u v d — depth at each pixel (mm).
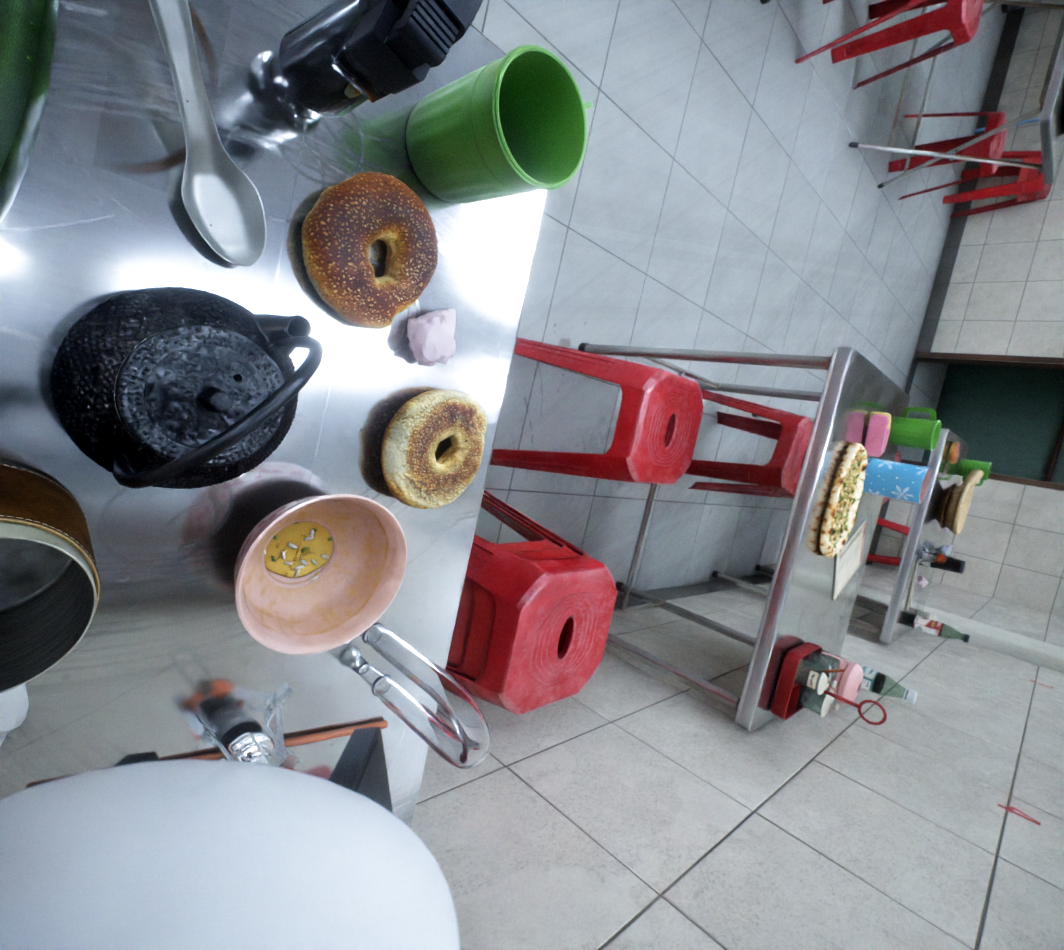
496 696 931
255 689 406
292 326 327
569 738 1077
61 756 331
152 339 266
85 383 266
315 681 439
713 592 2483
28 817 57
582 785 940
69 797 60
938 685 1818
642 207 1763
